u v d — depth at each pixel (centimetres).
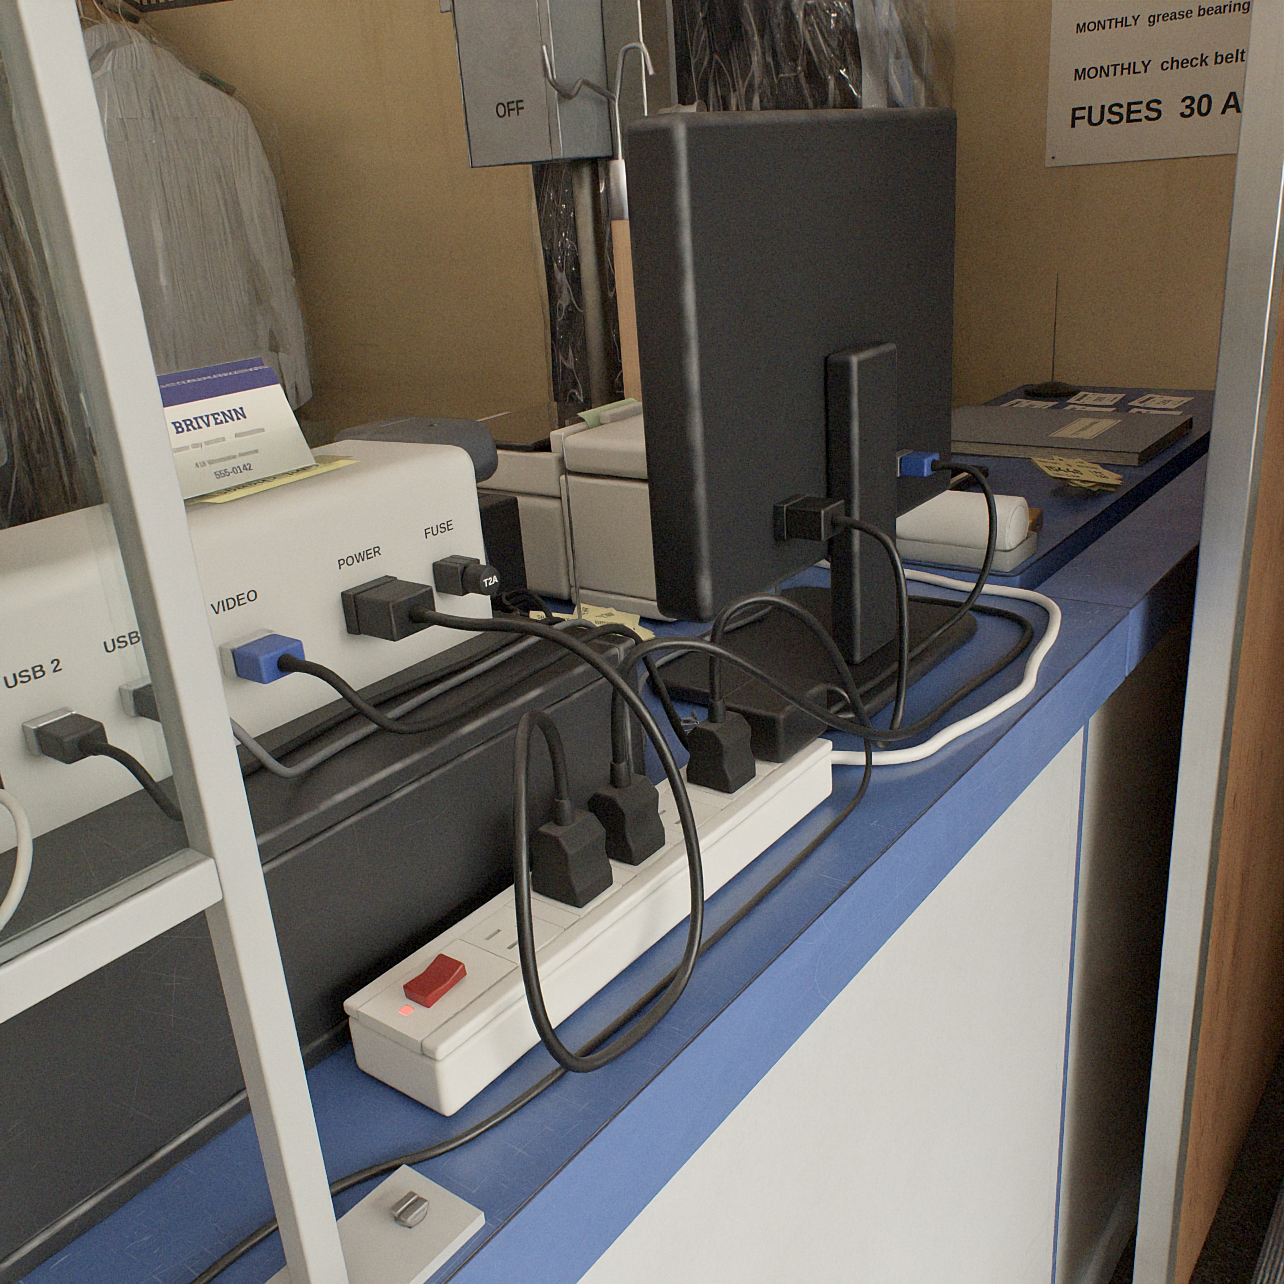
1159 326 168.8
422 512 60.7
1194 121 158.0
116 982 42.2
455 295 247.4
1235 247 81.9
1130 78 160.8
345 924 50.2
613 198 109.7
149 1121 44.2
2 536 52.6
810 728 66.0
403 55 235.0
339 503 56.6
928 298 86.2
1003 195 175.7
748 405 70.1
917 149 81.3
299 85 254.7
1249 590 93.9
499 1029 47.9
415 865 52.9
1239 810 105.9
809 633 88.6
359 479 57.9
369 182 251.7
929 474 84.6
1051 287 175.9
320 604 56.6
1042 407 164.9
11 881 44.4
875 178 77.5
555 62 104.3
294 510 54.8
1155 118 160.5
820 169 72.1
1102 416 149.1
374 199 252.4
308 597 56.0
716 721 61.8
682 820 53.1
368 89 243.4
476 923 52.9
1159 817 126.3
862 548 79.6
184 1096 45.3
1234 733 98.4
